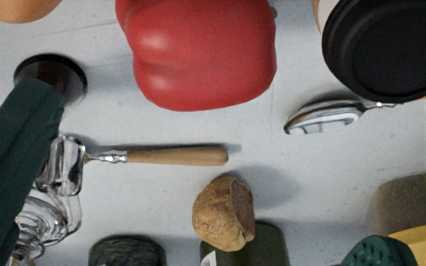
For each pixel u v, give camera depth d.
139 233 0.483
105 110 0.363
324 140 0.405
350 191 0.460
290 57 0.340
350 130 0.399
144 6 0.232
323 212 0.482
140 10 0.233
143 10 0.231
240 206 0.409
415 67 0.209
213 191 0.406
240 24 0.230
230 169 0.422
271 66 0.250
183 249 0.511
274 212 0.474
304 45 0.334
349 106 0.372
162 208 0.456
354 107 0.372
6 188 0.079
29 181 0.085
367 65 0.208
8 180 0.080
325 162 0.426
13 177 0.082
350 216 0.492
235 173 0.427
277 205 0.466
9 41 0.311
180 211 0.461
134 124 0.376
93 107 0.360
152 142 0.391
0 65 0.324
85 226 0.469
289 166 0.425
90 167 0.407
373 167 0.437
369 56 0.204
